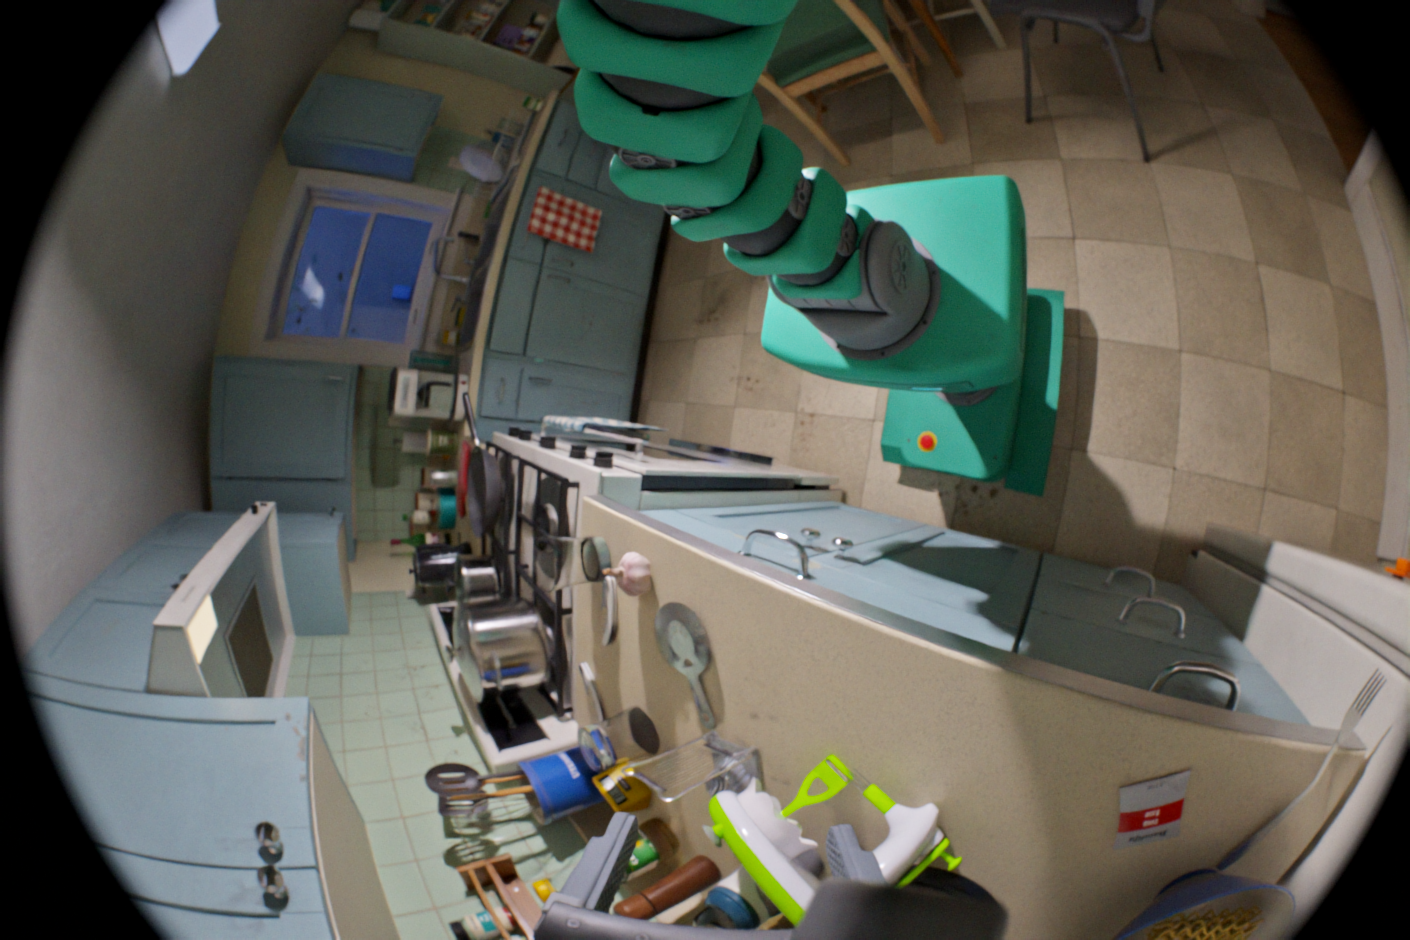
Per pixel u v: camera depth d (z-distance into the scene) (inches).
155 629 6.01
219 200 20.20
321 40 20.76
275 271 40.02
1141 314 26.58
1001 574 24.67
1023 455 32.99
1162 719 5.69
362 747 21.71
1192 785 4.18
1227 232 16.34
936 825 9.12
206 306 27.40
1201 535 22.37
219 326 33.58
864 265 14.23
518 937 11.08
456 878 14.51
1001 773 8.82
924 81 39.95
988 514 39.67
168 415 21.57
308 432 45.60
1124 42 15.97
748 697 16.12
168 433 21.96
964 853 8.86
